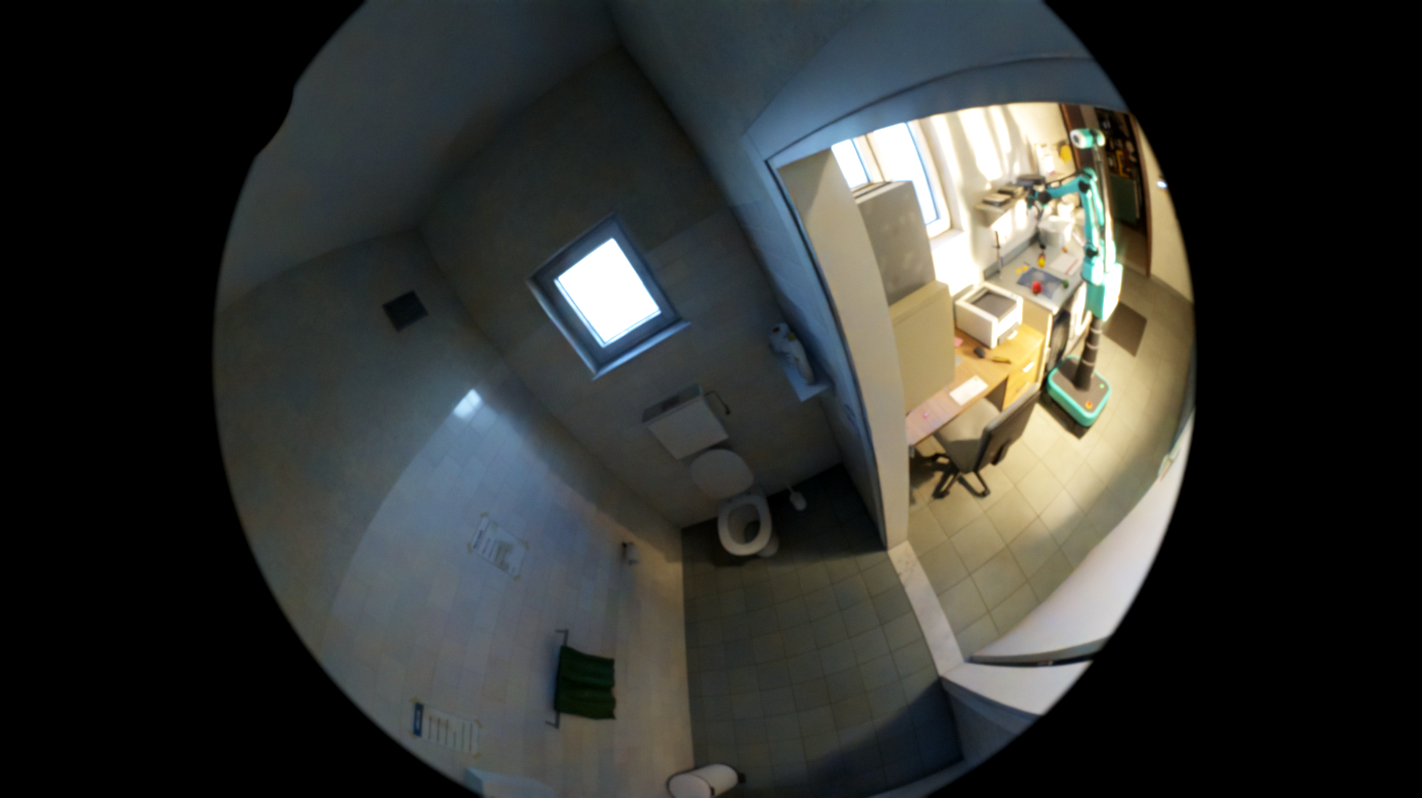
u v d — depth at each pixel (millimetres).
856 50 129
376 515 479
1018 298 1108
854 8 95
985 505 1163
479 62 456
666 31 406
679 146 1123
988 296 1327
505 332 1457
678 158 1150
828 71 178
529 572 963
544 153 1063
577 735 434
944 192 1315
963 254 1406
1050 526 704
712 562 1977
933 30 60
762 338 1594
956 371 1335
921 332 740
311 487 259
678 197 1235
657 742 620
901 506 1107
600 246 1427
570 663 710
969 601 798
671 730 750
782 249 825
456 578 640
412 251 1042
